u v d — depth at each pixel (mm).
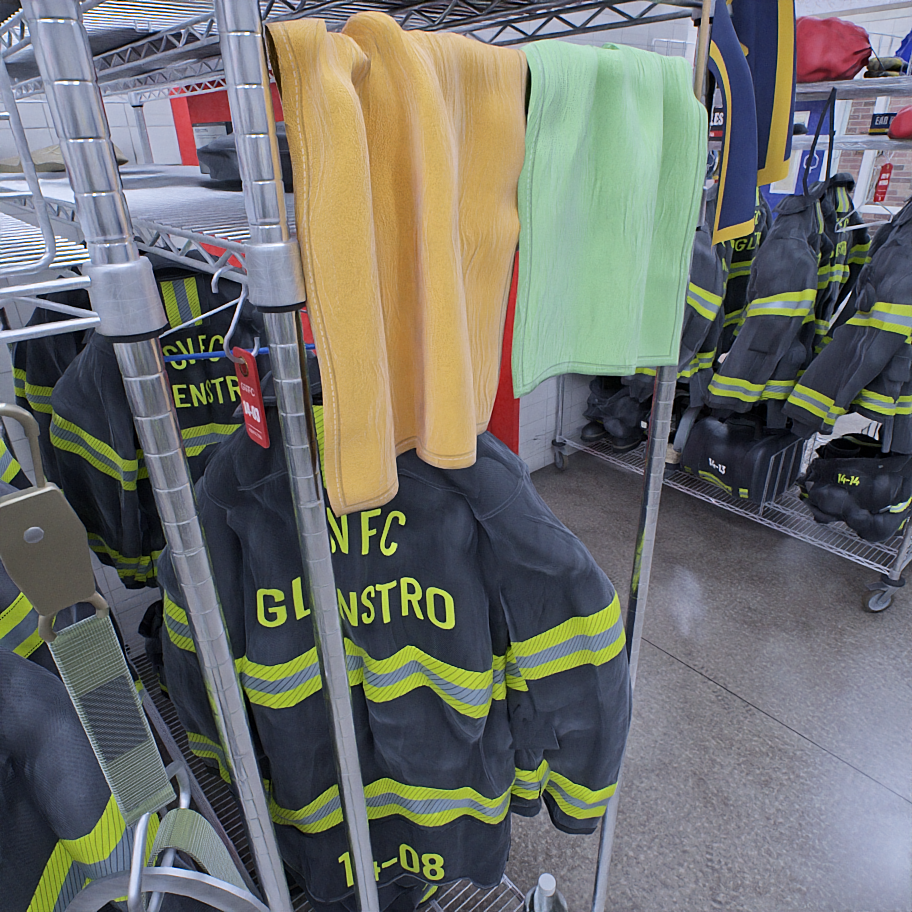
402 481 776
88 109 323
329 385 450
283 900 627
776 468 3050
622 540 3237
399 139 435
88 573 306
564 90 511
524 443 3766
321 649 559
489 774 975
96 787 518
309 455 477
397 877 1080
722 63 612
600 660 847
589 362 647
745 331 2655
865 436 2903
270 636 875
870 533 2740
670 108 606
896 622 2659
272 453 803
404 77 413
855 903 1709
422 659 883
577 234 587
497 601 859
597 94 547
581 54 511
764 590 2863
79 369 1481
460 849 1043
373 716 922
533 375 588
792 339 2555
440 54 429
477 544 826
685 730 2211
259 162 387
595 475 3850
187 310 1473
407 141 435
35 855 533
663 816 1937
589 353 644
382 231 457
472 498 786
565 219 553
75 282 349
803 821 1913
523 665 883
